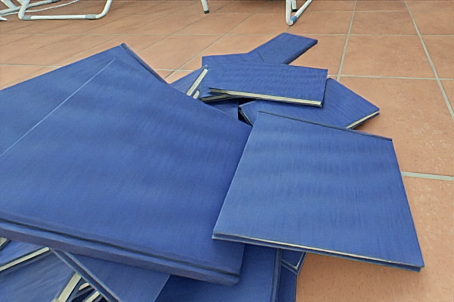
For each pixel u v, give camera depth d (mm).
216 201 218
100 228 161
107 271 157
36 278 165
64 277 153
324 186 250
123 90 228
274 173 248
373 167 286
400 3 952
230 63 514
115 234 163
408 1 970
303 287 213
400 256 214
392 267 221
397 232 231
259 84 412
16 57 729
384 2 980
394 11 870
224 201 223
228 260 196
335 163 277
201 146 242
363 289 209
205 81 425
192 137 242
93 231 158
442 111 397
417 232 244
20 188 149
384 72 514
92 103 204
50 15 1175
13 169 152
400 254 215
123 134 204
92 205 165
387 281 212
